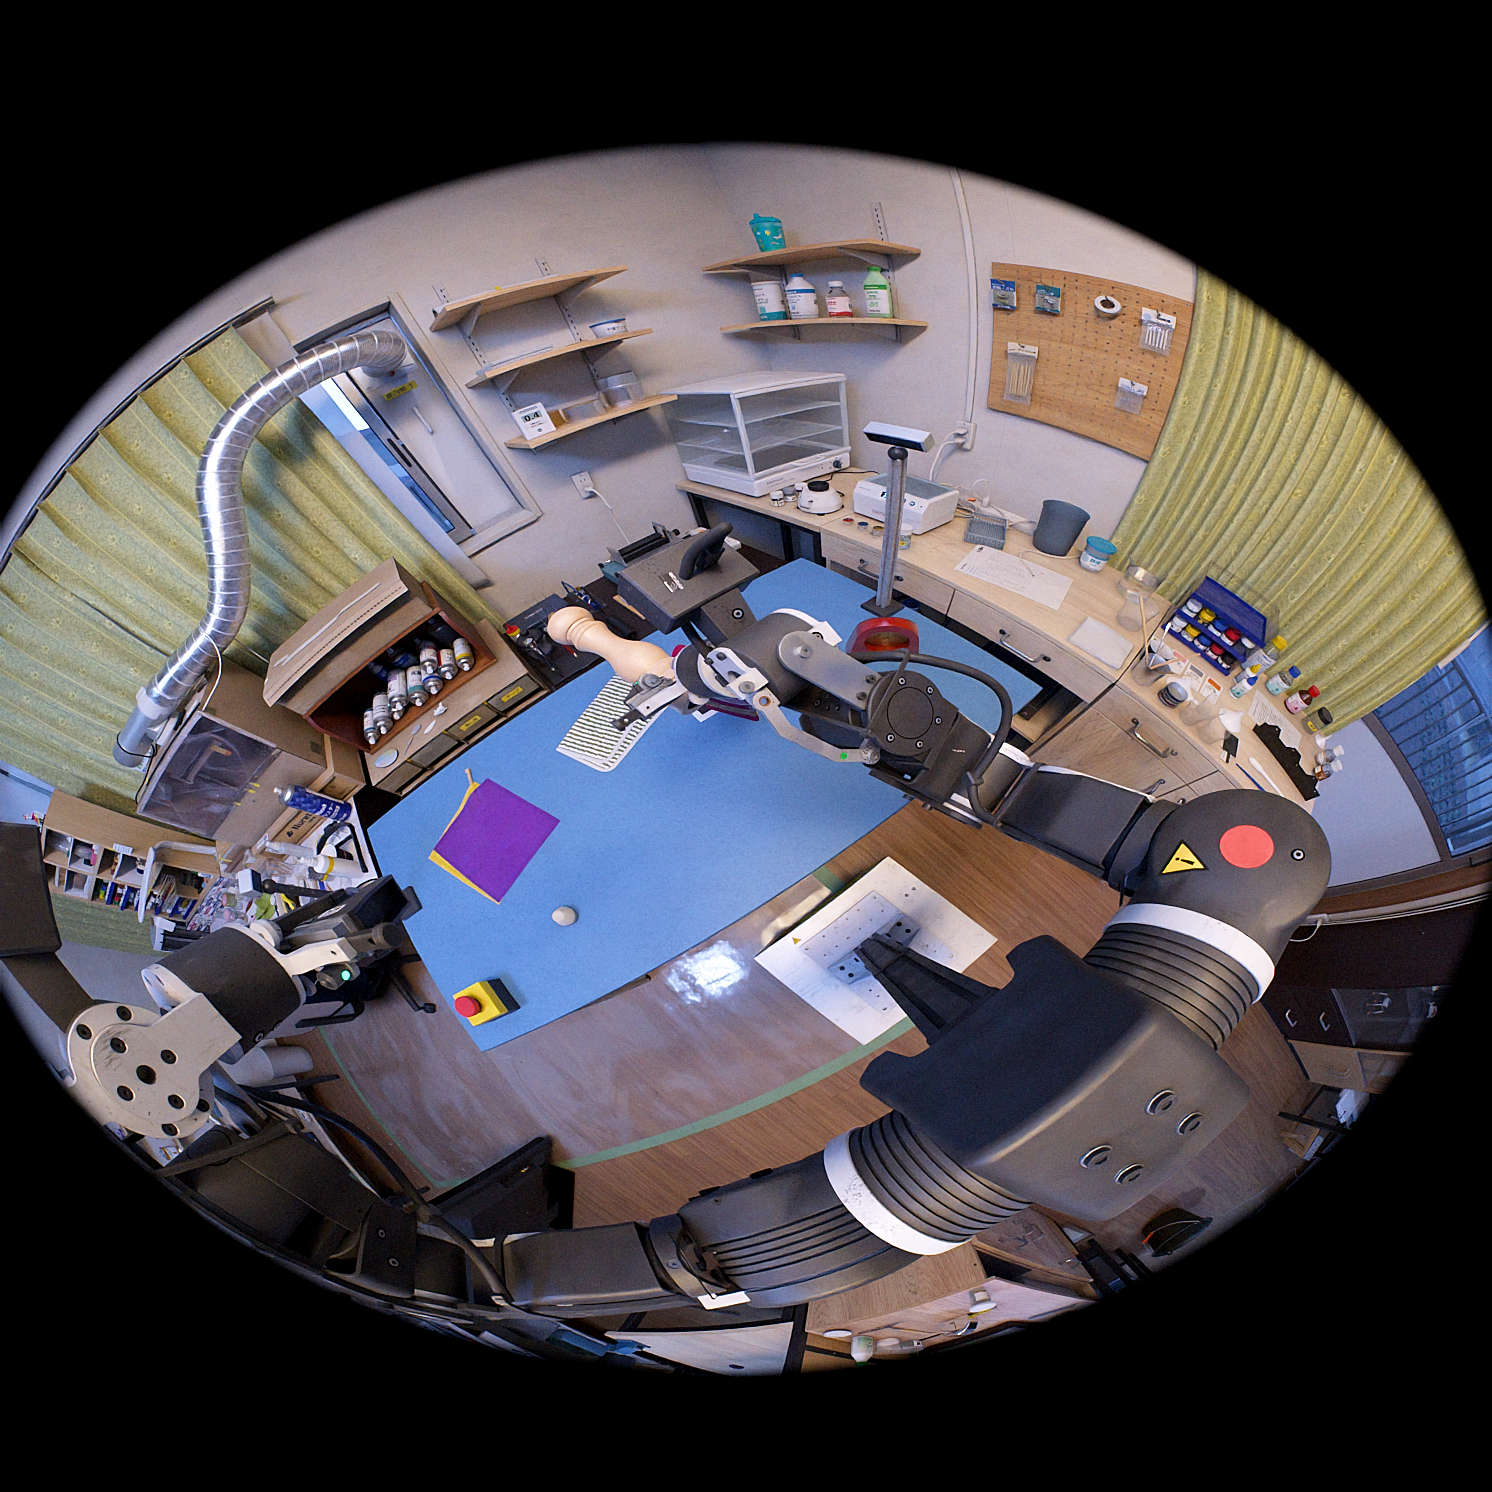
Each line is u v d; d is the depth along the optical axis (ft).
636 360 2.264
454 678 3.147
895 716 0.781
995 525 2.682
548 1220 1.882
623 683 2.507
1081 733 2.482
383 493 2.132
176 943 2.108
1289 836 0.297
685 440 3.395
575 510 3.549
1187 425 0.898
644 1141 2.899
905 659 0.763
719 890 1.873
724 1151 2.749
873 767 1.072
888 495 1.614
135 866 1.693
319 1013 2.364
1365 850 1.154
